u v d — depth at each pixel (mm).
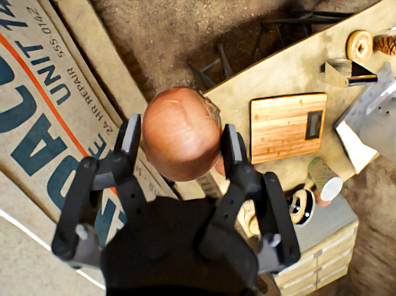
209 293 79
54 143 389
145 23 1046
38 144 342
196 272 85
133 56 1126
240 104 474
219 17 1068
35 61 395
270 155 524
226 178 150
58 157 388
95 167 110
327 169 512
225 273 87
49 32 474
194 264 88
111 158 116
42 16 464
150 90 1234
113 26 1027
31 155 316
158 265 84
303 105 465
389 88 451
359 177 1464
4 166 258
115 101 841
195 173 156
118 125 731
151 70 1178
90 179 104
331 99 485
